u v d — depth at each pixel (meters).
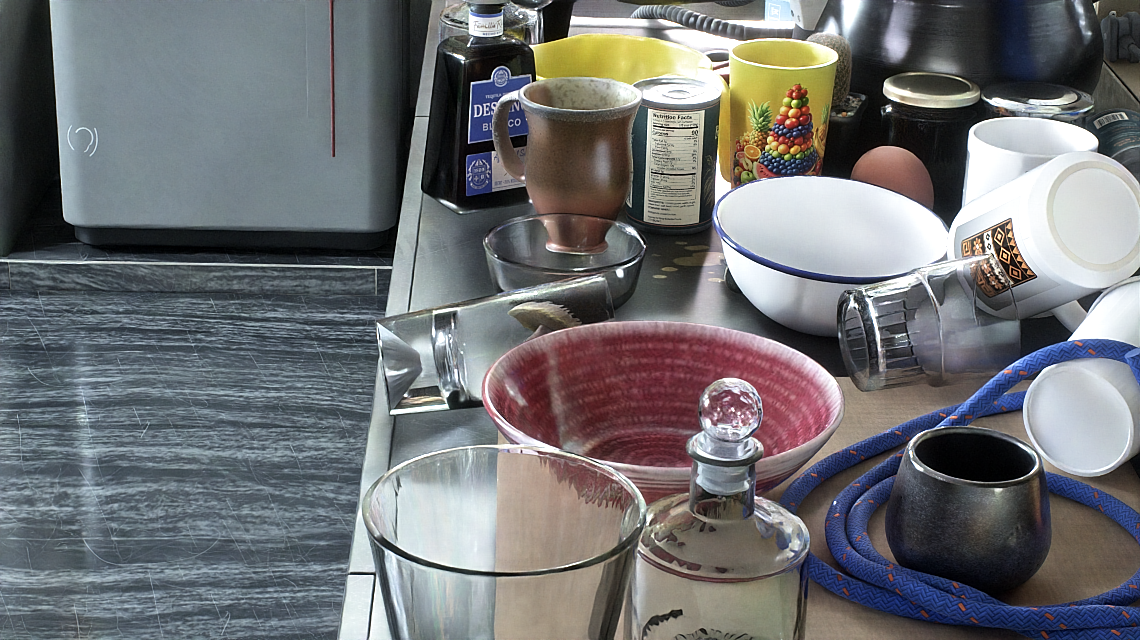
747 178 1.672
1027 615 1.102
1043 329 1.510
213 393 3.345
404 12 3.863
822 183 1.556
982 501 1.130
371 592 1.157
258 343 3.523
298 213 3.682
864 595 1.143
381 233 3.731
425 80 2.010
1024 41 1.758
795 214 1.559
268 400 3.327
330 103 3.611
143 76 3.588
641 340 1.322
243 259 3.719
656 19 2.220
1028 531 1.141
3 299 3.662
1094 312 1.340
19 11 3.810
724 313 1.521
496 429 1.342
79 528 2.942
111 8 3.545
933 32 1.754
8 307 3.631
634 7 2.658
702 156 1.642
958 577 1.142
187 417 3.265
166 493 3.041
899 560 1.166
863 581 1.173
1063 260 1.354
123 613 2.743
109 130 3.621
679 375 1.315
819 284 1.428
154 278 3.699
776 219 1.554
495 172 1.684
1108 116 1.747
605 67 1.900
